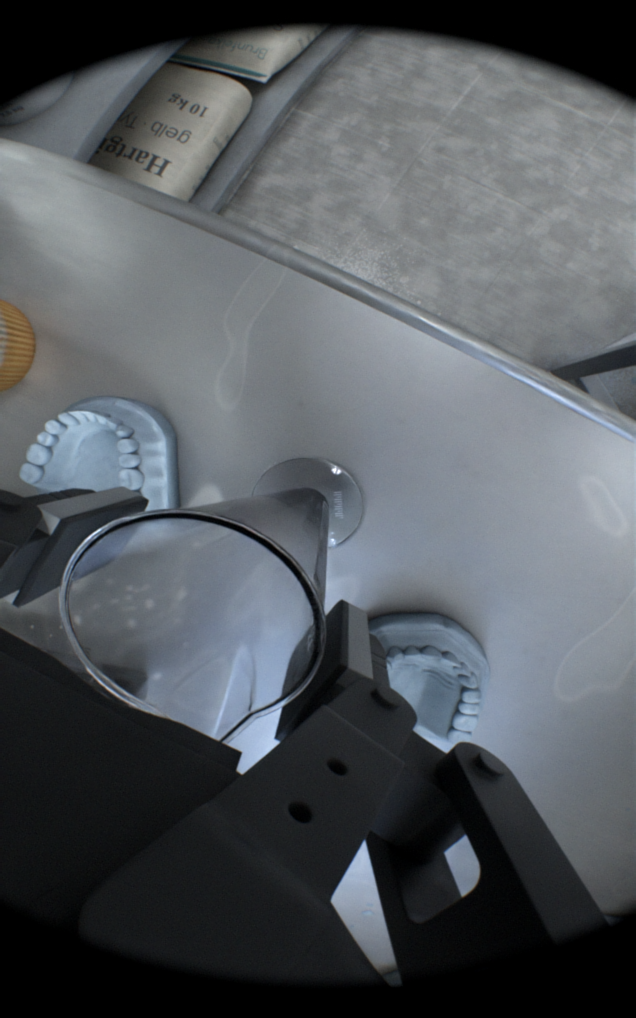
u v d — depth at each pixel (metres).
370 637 0.113
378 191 0.974
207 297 0.209
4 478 0.243
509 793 0.067
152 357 0.219
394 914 0.059
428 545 0.222
